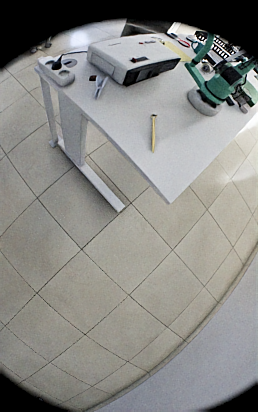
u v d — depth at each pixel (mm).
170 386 932
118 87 503
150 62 442
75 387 1014
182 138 551
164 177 520
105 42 399
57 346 1036
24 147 1075
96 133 1232
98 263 1181
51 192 1123
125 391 1091
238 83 399
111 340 1156
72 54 461
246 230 1578
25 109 1074
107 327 1159
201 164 563
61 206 1138
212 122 602
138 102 518
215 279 1434
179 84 579
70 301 1106
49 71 406
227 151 1584
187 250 1369
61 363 1022
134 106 513
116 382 1122
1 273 977
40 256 1075
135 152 501
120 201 1209
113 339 1161
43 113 1120
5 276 985
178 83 578
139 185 1296
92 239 1182
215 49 701
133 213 1270
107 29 1342
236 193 1568
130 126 503
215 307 1403
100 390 1071
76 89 462
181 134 552
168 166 527
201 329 1297
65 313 1087
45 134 1124
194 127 571
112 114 490
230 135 626
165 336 1275
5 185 1026
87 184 1195
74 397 989
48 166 1124
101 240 1197
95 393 1053
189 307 1348
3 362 855
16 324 965
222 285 1455
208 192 1464
